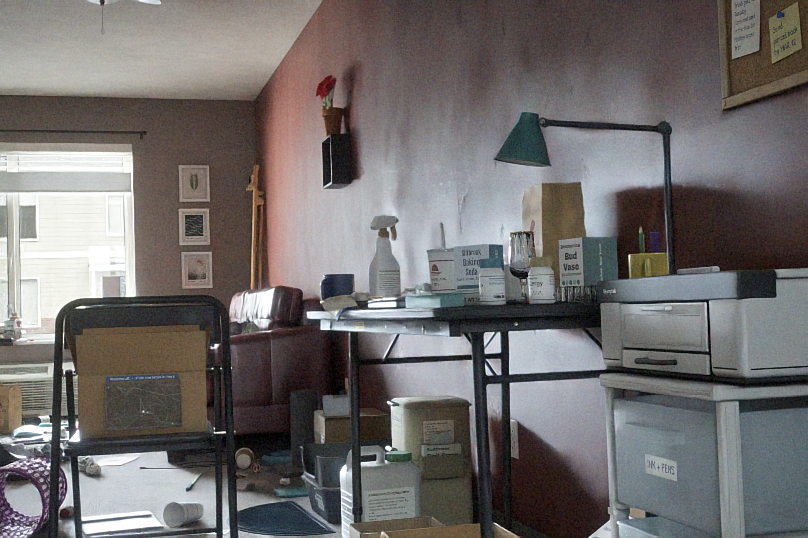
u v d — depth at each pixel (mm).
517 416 3137
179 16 5968
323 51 5758
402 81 4260
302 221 6473
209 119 8296
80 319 2754
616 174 2501
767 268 1938
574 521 2767
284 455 5175
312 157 6122
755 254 1973
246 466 4957
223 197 8297
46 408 7623
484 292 1838
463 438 3344
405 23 4201
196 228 8208
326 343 5459
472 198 3480
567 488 2805
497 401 3296
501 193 3226
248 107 8386
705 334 1415
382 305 2306
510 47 3131
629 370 1638
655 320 1543
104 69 7181
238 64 7165
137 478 4766
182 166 8176
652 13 2322
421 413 3317
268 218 7810
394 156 4401
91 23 6050
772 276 1353
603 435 2594
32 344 7853
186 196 8199
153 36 6376
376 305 2371
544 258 1852
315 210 6068
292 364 5403
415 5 4063
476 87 3421
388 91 4471
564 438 2817
